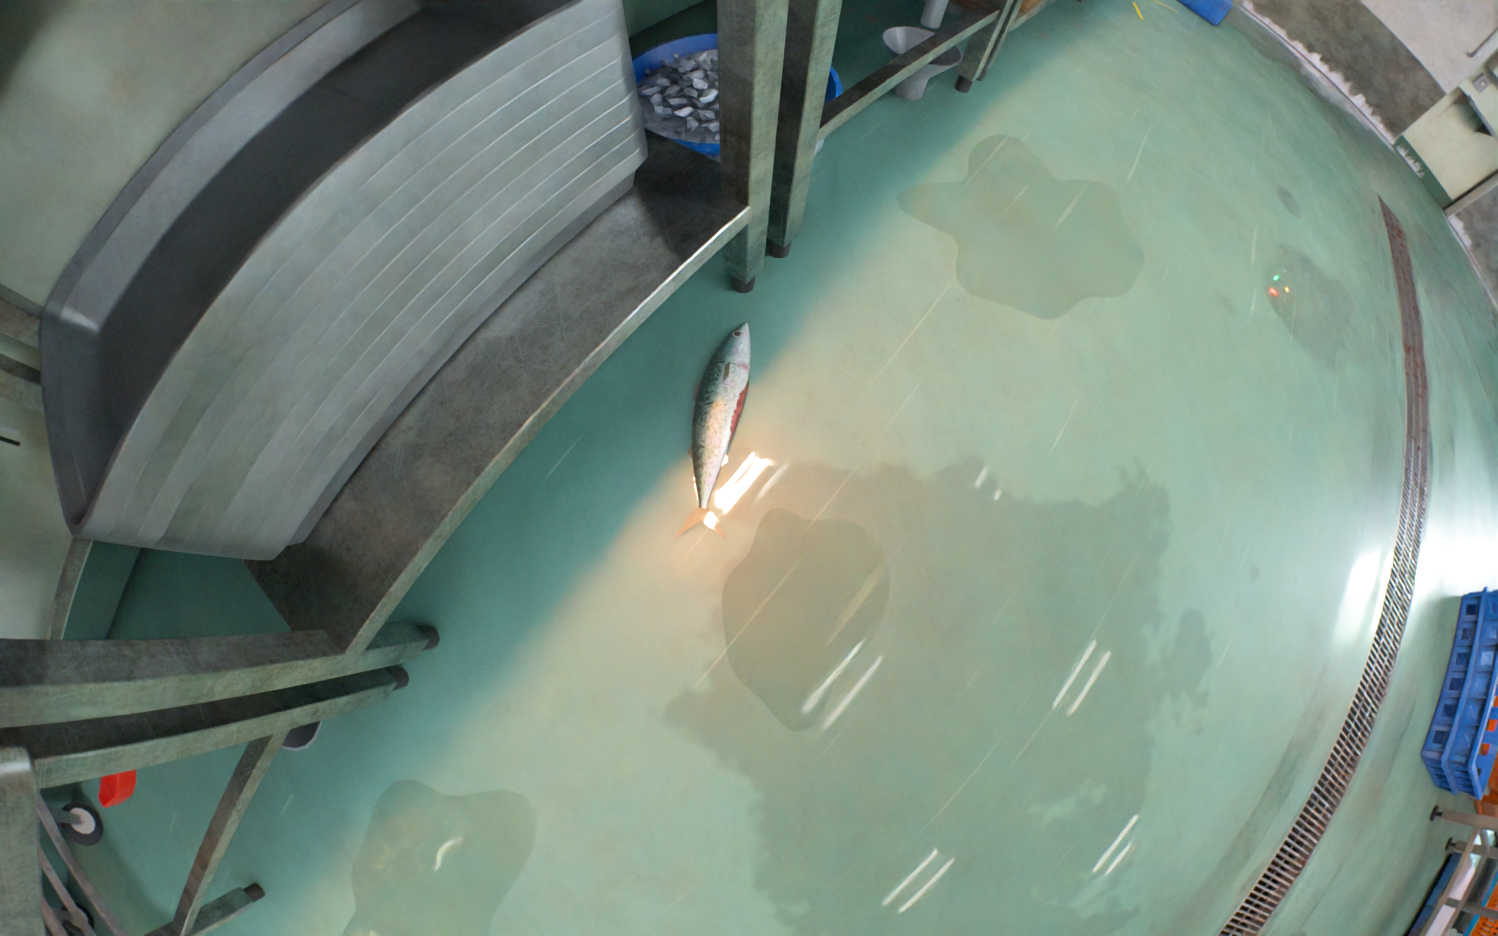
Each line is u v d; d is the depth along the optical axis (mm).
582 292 466
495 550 602
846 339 679
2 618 253
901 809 537
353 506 412
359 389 340
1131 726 559
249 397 247
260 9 289
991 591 605
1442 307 862
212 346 202
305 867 461
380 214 258
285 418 286
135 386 252
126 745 151
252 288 208
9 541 270
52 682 95
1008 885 503
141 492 191
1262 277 762
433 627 575
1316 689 557
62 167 187
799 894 505
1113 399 672
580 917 484
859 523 622
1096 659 583
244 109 288
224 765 490
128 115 233
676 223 487
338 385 318
